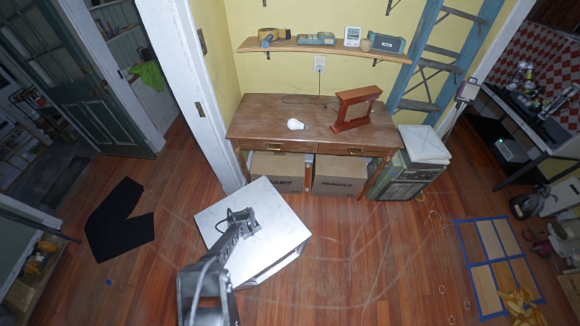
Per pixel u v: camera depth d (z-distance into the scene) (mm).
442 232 1224
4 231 731
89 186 1533
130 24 1480
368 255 1182
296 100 1125
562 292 696
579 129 907
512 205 1236
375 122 993
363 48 728
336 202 1470
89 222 1249
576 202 815
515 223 1160
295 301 1009
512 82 1186
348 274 1107
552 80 1127
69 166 1712
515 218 1185
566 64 963
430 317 845
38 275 789
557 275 782
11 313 559
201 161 1759
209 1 628
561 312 618
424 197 1422
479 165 1651
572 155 790
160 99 1889
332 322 911
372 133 935
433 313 858
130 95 1344
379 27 795
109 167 1712
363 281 1067
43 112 1469
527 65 1044
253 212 735
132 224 1294
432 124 1116
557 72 1063
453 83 868
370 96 812
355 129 954
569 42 892
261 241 702
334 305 981
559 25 945
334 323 906
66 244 1000
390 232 1278
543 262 881
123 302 901
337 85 1120
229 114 1057
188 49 547
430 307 887
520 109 1191
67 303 805
